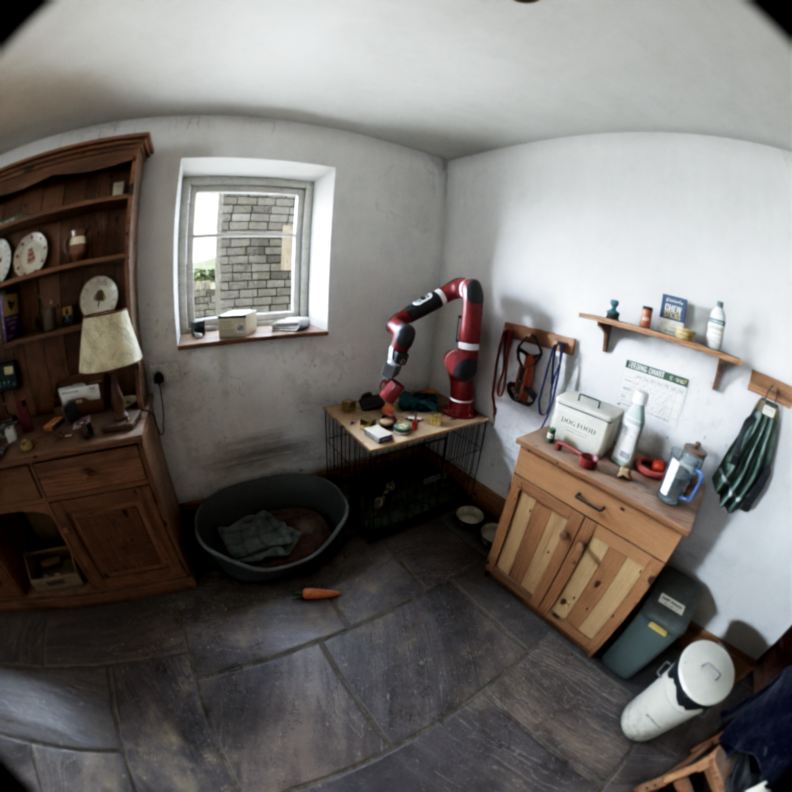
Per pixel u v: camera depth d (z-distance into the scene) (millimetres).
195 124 955
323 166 1408
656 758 437
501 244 1619
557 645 1114
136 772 322
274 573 1373
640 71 448
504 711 848
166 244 1136
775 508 633
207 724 660
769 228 518
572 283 1334
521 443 1228
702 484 911
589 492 1013
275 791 481
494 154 1483
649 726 529
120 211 917
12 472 622
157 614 1047
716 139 547
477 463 2063
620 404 1239
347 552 1663
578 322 1353
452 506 2057
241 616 1179
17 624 545
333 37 575
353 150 1441
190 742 559
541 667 1020
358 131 1379
